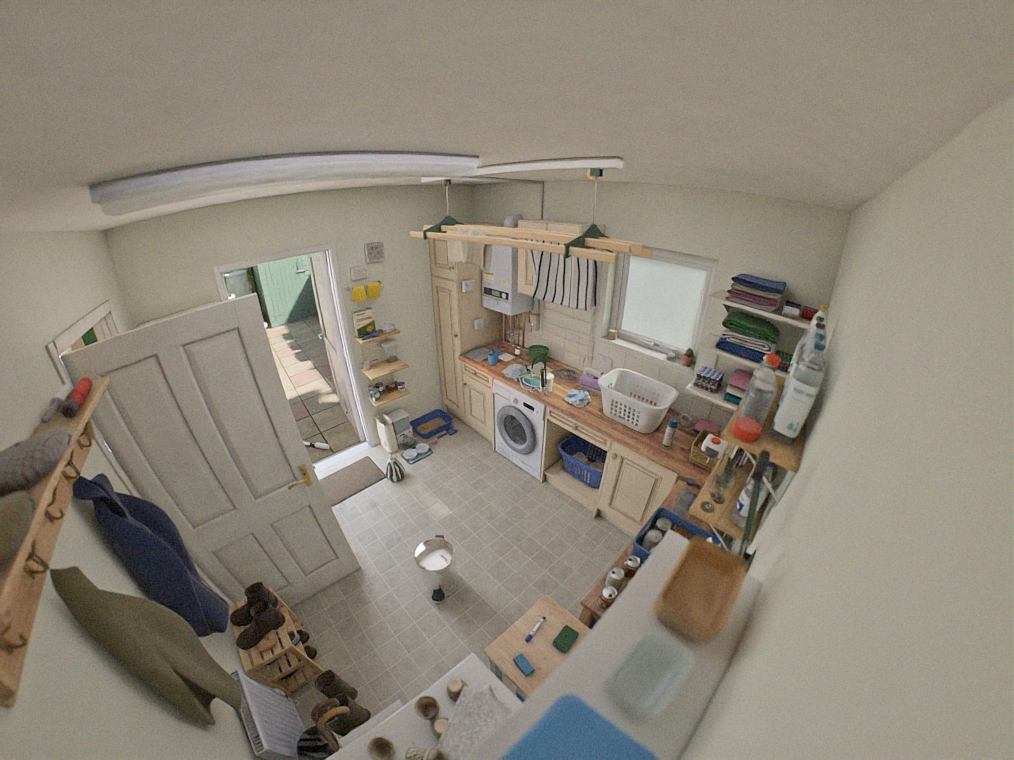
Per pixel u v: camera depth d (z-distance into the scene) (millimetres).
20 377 481
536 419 2768
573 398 2531
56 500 496
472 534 2525
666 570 611
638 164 1214
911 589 139
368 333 2874
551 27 251
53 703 230
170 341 1017
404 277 3030
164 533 946
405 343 3299
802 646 249
